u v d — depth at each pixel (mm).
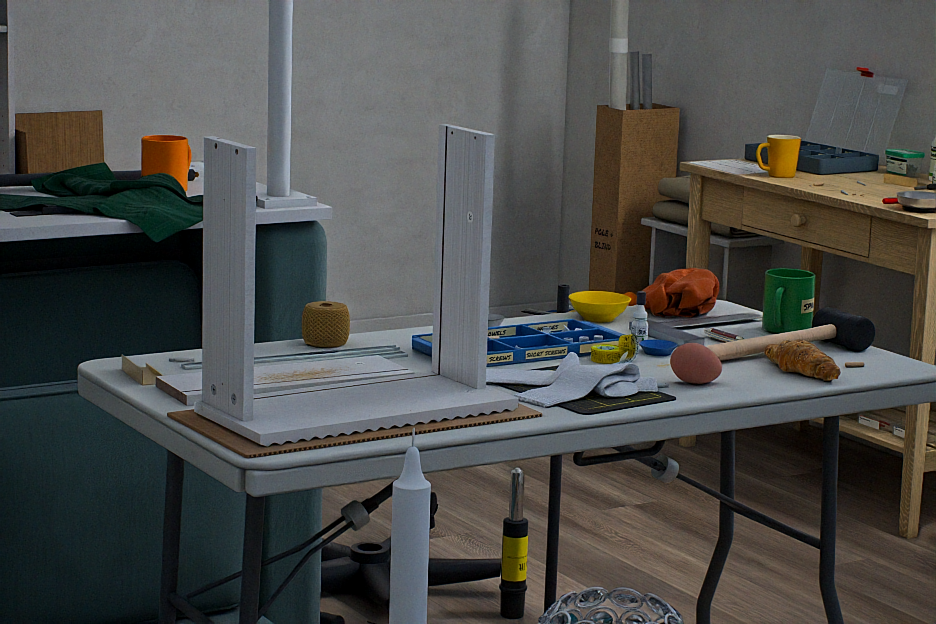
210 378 2834
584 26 6598
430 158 6502
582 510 4992
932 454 4859
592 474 5284
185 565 3632
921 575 4615
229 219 2749
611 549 4718
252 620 2887
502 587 4264
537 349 3242
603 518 4937
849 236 4950
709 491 3431
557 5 6633
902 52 5412
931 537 4878
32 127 5803
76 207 3551
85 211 3549
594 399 3023
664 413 2987
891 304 5523
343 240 6399
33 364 3635
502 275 6723
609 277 6176
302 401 2879
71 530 3514
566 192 6757
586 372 3058
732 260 5747
